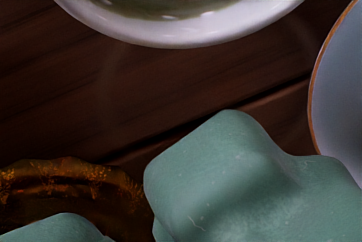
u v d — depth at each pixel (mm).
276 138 362
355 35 325
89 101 342
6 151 349
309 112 328
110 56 332
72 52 329
